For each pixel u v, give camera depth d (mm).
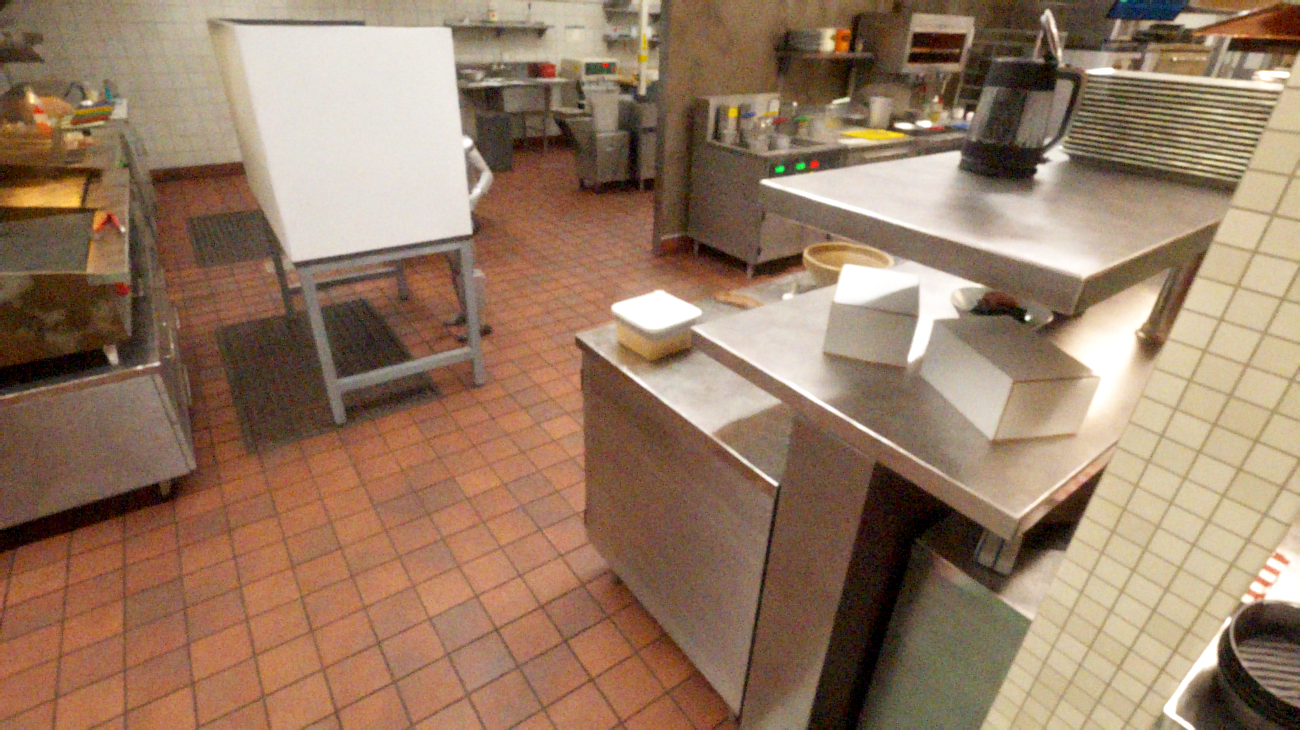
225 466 2638
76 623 1948
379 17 7298
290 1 6751
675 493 1575
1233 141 1096
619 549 1940
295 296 4196
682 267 4906
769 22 4811
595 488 1966
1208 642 520
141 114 6407
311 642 1924
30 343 1974
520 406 3122
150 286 2769
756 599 1408
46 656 1846
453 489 2563
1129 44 6056
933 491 943
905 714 1373
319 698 1769
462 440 2855
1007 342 1058
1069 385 966
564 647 1942
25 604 2002
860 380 1156
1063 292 725
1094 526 571
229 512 2402
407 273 4611
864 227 921
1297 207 410
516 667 1879
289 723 1704
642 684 1842
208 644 1904
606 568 2225
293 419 2944
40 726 1666
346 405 3062
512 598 2097
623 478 1789
